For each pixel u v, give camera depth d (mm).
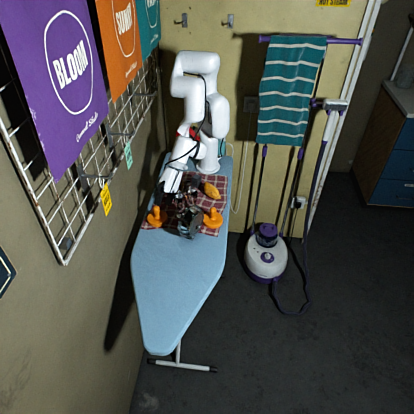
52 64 606
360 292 2179
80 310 999
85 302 1030
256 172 2118
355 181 2982
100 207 1090
